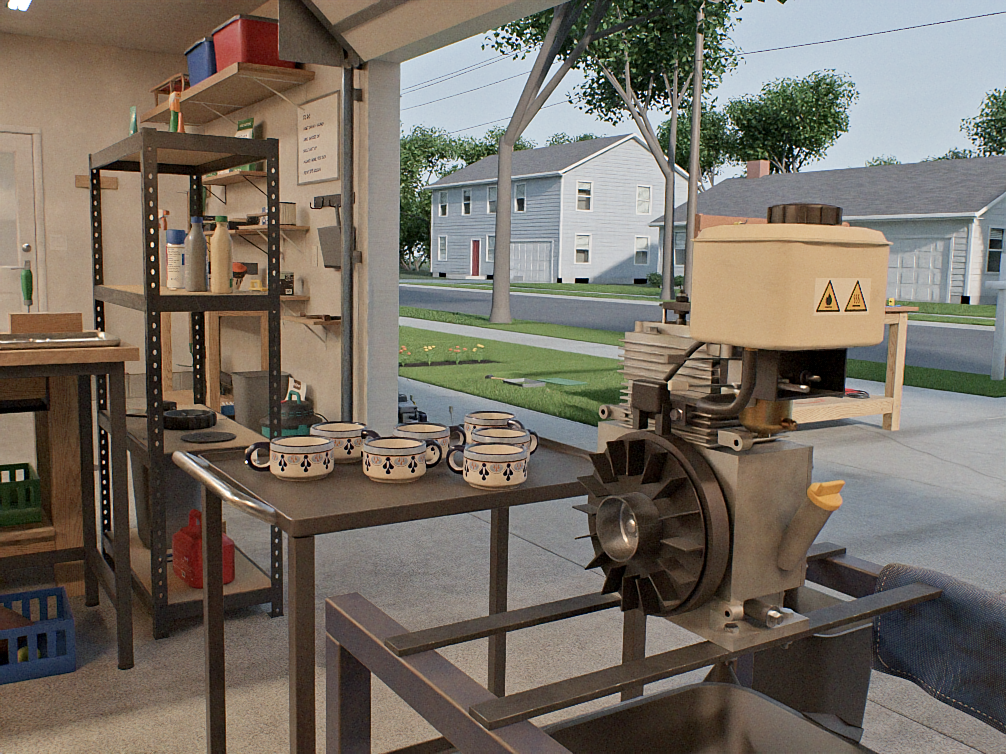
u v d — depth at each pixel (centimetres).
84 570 314.6
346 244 470.3
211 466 150.4
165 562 279.0
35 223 692.4
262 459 161.3
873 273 77.8
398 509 127.6
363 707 104.1
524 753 72.1
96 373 246.8
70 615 258.5
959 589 107.3
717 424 92.0
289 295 534.7
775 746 112.2
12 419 640.7
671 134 2917.5
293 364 567.0
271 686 251.3
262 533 389.7
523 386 838.6
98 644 275.8
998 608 103.0
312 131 521.5
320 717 234.9
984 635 103.4
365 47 439.7
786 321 73.3
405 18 397.1
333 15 433.3
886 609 102.7
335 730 103.6
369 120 459.1
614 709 111.5
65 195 701.0
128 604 258.1
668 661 87.4
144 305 270.5
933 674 108.9
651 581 90.6
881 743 227.2
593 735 108.7
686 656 88.6
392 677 90.3
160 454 274.6
